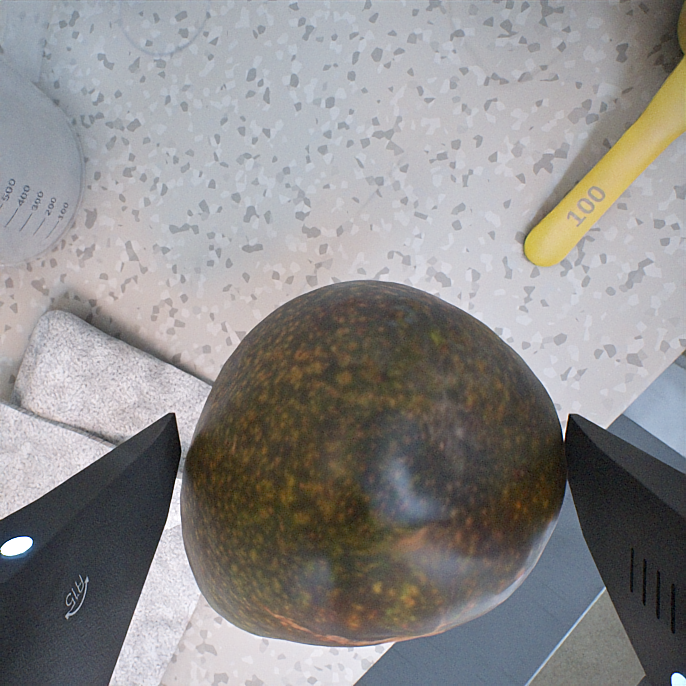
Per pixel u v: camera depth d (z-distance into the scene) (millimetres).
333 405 98
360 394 97
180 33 318
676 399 926
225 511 109
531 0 283
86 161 331
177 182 321
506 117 287
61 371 298
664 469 92
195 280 320
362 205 301
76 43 330
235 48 312
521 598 885
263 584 108
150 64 322
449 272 294
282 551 102
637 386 279
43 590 85
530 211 286
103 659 102
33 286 340
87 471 106
